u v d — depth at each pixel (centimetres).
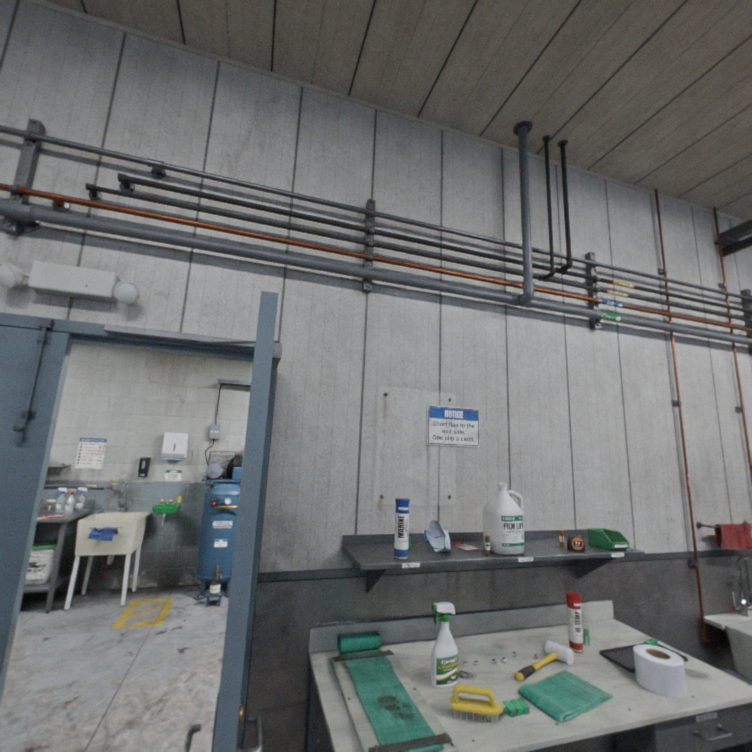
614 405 231.4
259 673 152.7
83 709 249.4
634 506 223.0
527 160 221.1
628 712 128.9
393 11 169.6
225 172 183.3
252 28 179.0
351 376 185.0
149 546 468.3
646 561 218.9
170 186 167.4
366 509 176.4
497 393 208.0
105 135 169.8
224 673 84.8
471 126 227.6
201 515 491.0
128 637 342.2
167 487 484.6
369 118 213.3
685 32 173.0
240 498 91.7
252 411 95.8
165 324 164.1
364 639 159.1
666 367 250.0
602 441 224.0
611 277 248.9
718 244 284.6
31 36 167.5
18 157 158.1
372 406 185.6
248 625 153.3
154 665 301.4
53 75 167.5
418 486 185.7
